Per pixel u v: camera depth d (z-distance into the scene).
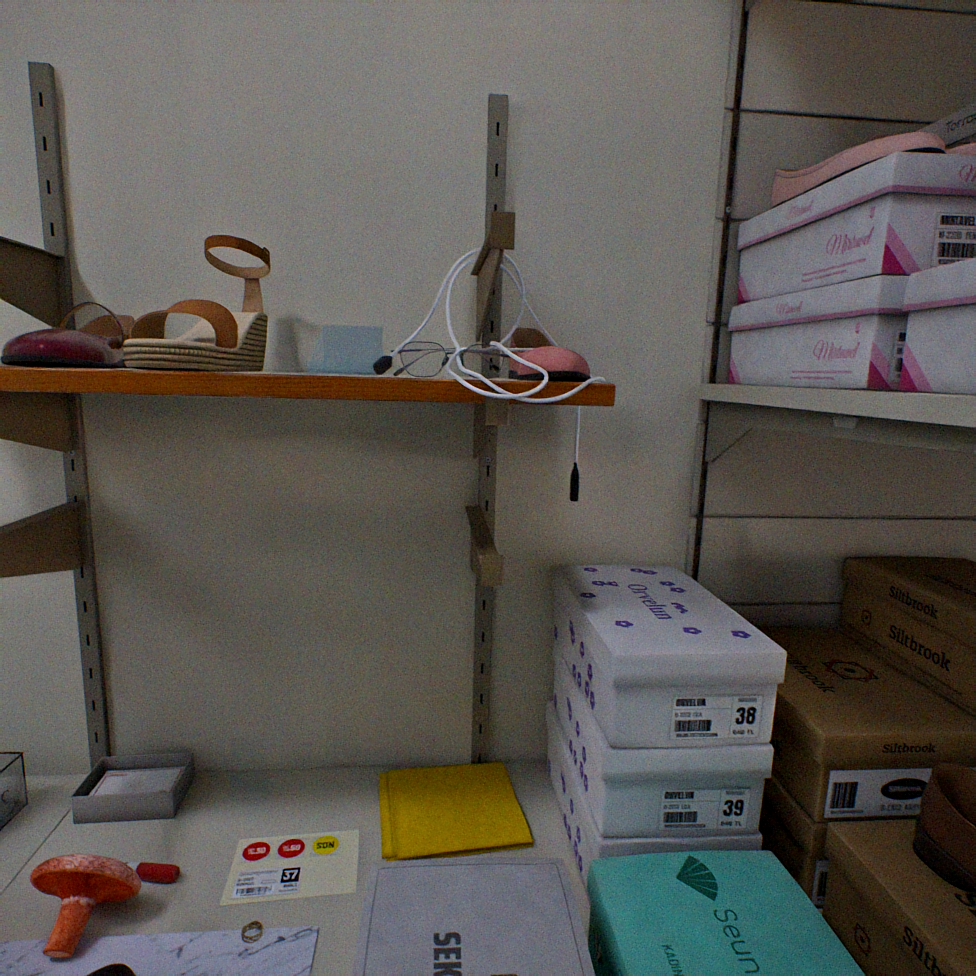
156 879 0.751
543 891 0.617
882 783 0.718
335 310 0.876
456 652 0.980
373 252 0.867
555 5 0.832
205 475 0.900
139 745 0.962
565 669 0.870
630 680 0.653
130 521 0.902
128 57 0.800
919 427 0.533
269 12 0.805
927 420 0.502
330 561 0.938
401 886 0.618
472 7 0.824
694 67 0.861
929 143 0.607
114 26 0.793
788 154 0.883
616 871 0.645
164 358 0.601
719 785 0.692
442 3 0.820
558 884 0.626
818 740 0.707
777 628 0.991
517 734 1.014
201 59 0.808
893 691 0.799
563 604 0.870
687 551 0.976
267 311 0.868
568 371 0.628
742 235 0.871
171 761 0.939
